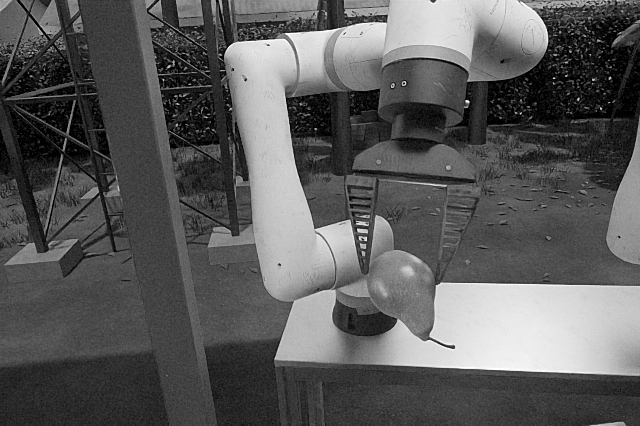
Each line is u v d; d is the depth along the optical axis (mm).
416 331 531
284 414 1058
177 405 714
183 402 713
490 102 7990
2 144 7568
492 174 5254
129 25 526
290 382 1022
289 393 1034
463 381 963
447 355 988
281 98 908
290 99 7682
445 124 558
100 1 515
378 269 552
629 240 997
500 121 8222
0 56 7145
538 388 945
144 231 613
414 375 974
